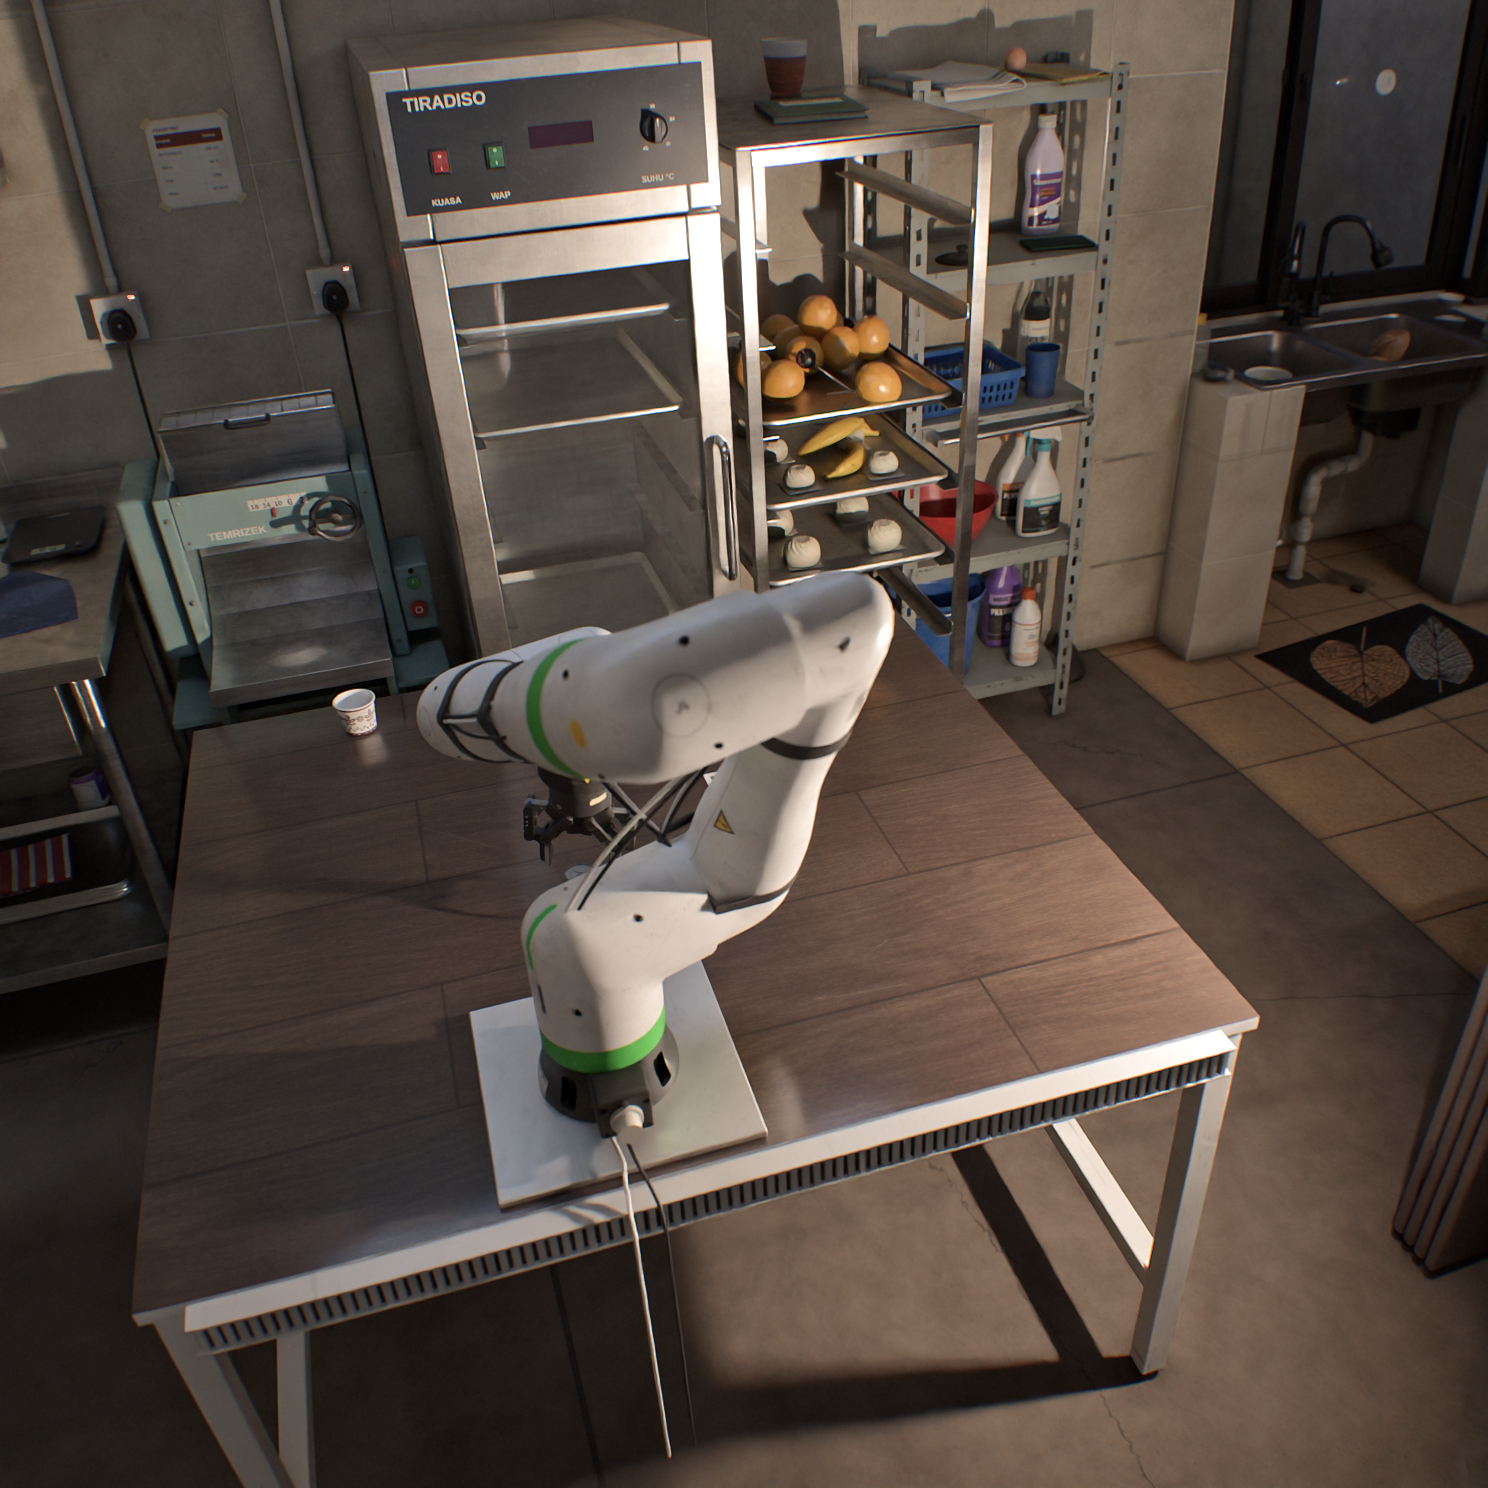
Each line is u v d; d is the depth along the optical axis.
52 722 2.160
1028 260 2.704
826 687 1.059
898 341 3.005
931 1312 1.989
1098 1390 1.869
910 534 2.691
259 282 2.555
